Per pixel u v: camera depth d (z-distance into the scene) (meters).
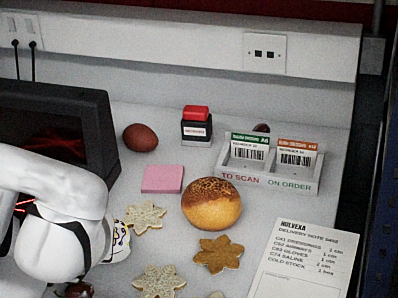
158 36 1.252
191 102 1.382
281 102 1.313
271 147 1.217
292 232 1.075
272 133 1.310
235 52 1.223
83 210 0.625
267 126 1.281
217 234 1.083
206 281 1.000
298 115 1.321
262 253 1.042
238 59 1.231
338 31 1.152
